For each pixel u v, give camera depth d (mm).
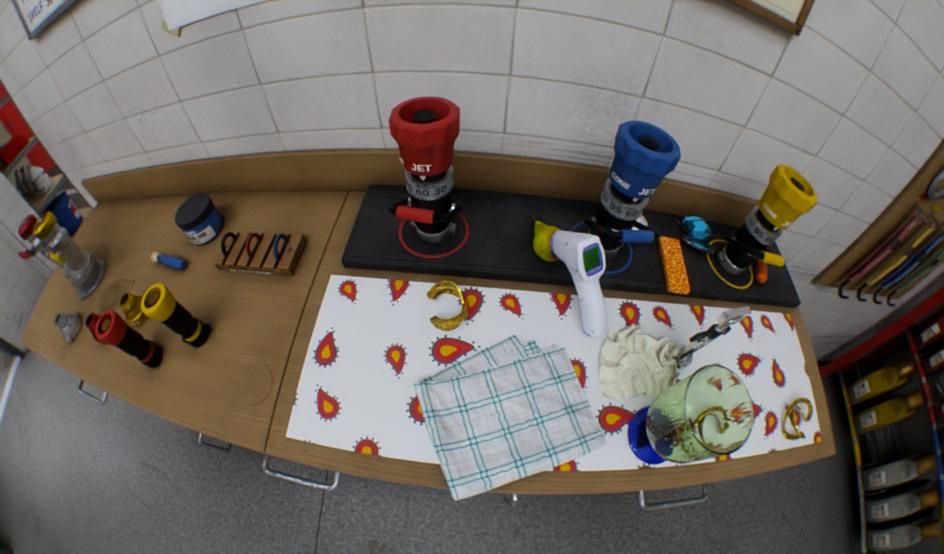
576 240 449
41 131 458
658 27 363
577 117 521
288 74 475
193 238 585
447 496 1115
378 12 393
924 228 440
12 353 1138
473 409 450
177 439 1132
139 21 328
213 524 968
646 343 483
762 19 296
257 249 573
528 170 608
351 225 634
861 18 205
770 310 549
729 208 602
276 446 420
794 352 495
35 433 957
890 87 261
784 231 643
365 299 547
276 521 1016
